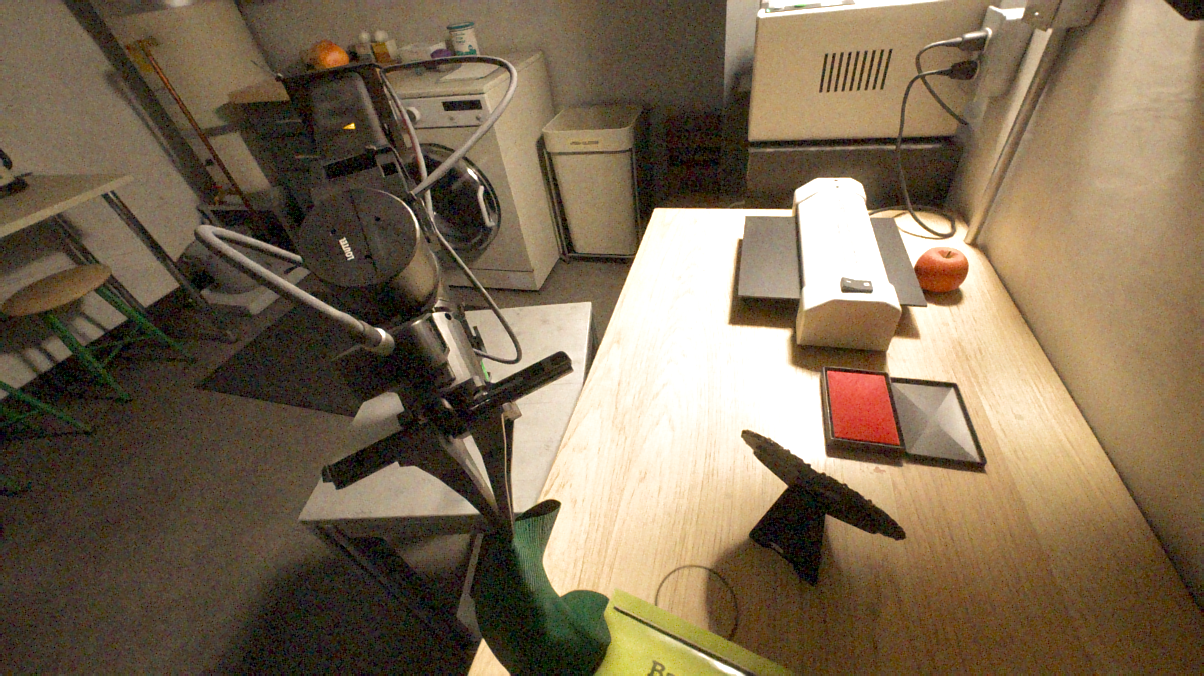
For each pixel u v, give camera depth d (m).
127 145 2.097
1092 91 0.523
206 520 1.391
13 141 1.774
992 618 0.368
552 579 0.429
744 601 0.397
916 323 0.626
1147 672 0.333
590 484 0.499
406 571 0.743
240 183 2.231
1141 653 0.341
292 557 1.270
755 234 0.770
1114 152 0.484
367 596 1.168
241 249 2.238
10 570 1.340
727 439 0.522
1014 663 0.345
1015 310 0.623
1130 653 0.342
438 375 0.296
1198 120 0.395
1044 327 0.572
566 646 0.321
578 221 2.078
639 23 1.812
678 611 0.397
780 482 0.476
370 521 0.577
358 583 1.195
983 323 0.612
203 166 2.394
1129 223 0.457
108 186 1.586
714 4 1.714
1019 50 0.664
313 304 0.180
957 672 0.345
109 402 1.862
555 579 0.429
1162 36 0.437
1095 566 0.387
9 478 1.530
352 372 0.224
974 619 0.369
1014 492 0.441
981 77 0.692
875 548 0.417
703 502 0.469
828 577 0.404
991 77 0.692
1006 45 0.664
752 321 0.668
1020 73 0.672
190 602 1.208
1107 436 0.463
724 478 0.486
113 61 2.030
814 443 0.505
